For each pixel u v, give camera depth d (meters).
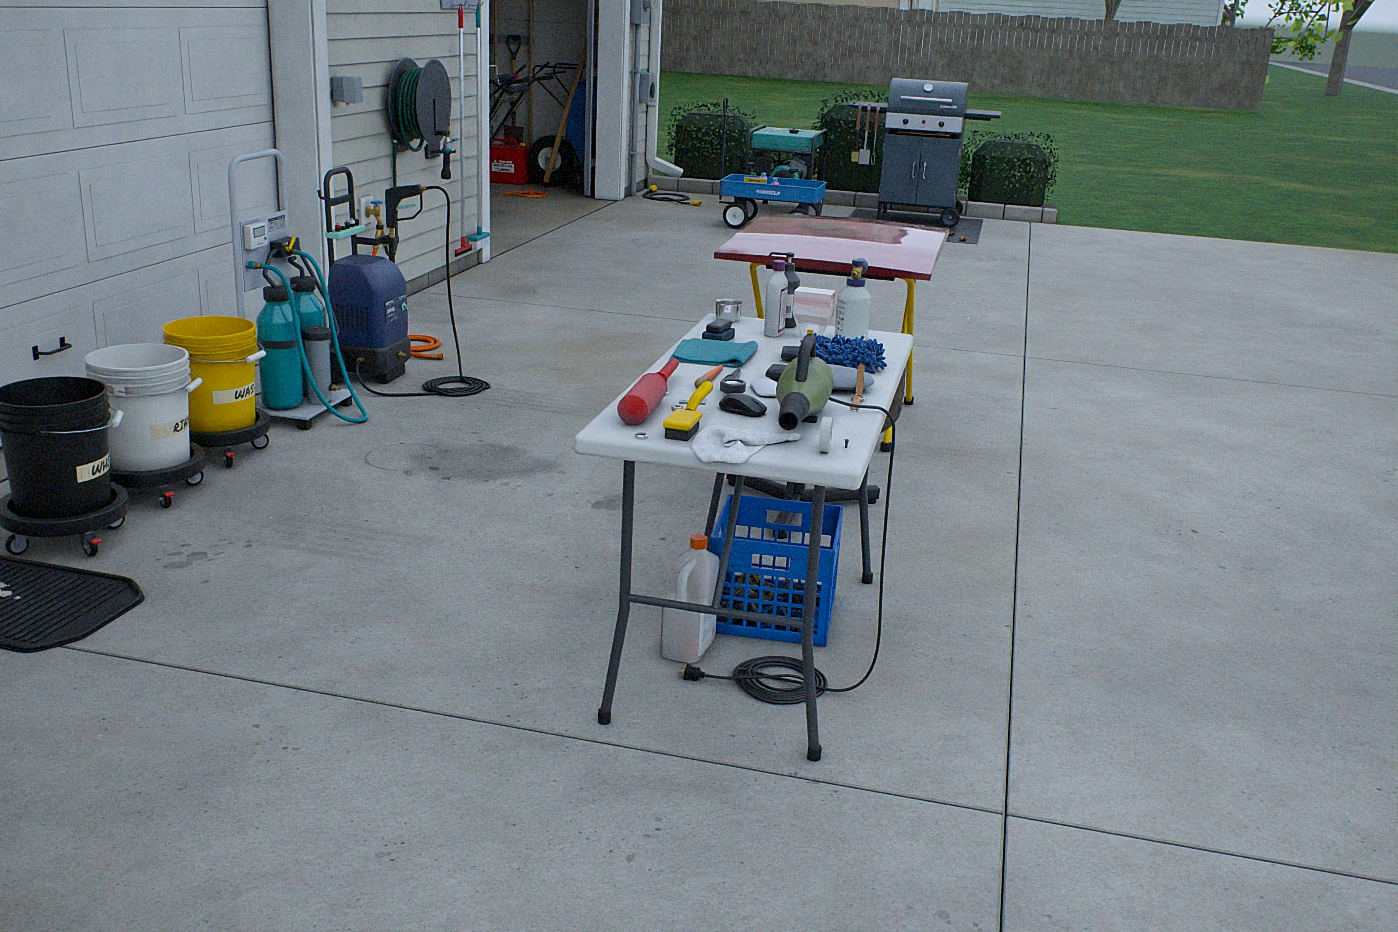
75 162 4.757
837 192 10.968
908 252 4.857
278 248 4.953
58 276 4.746
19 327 4.584
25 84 4.466
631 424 2.844
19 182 4.498
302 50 5.826
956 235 9.850
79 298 4.868
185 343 4.382
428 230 7.241
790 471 2.670
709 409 2.977
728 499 3.724
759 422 2.905
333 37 6.005
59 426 3.656
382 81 6.514
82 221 4.832
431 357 5.939
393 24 6.558
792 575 3.458
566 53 11.134
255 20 5.740
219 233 5.678
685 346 3.429
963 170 10.965
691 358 3.339
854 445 2.789
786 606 3.610
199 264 5.566
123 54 4.927
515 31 11.177
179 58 5.262
